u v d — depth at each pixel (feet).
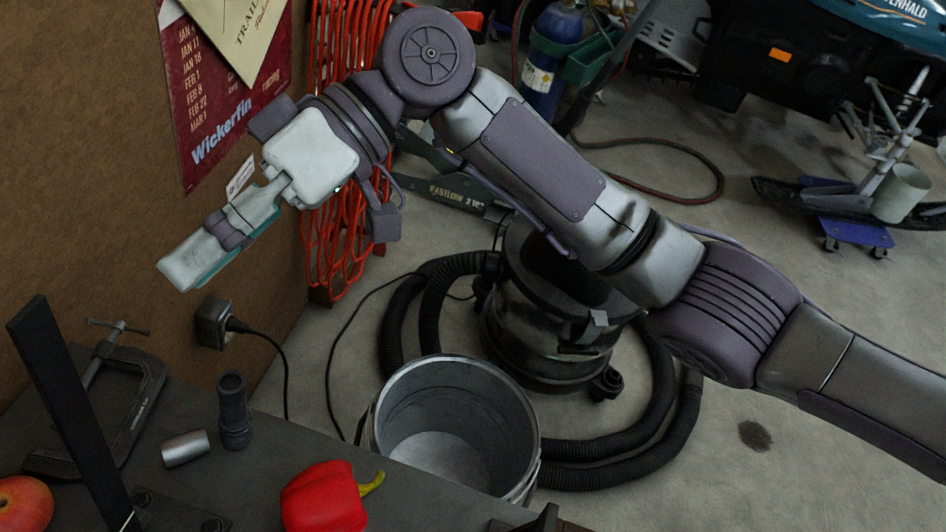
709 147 9.744
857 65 7.987
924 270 8.771
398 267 6.988
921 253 9.015
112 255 2.949
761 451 6.337
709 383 6.769
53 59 2.230
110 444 2.314
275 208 1.482
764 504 5.961
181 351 3.987
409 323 6.528
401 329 6.460
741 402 6.686
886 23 7.623
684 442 6.057
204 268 1.434
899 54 7.845
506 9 9.517
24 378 2.639
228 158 3.741
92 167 2.614
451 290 6.920
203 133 3.360
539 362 5.715
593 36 7.961
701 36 8.507
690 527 5.671
